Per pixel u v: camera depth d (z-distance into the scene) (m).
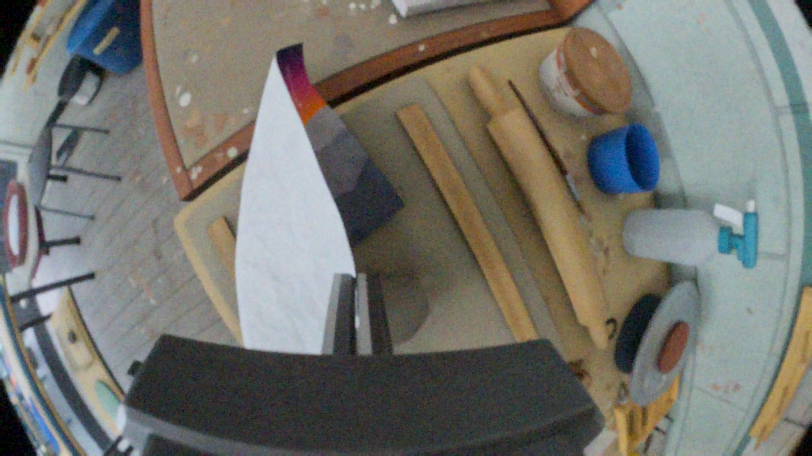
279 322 0.199
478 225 0.284
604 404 0.372
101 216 0.752
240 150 0.254
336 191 0.258
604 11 0.261
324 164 0.257
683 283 0.294
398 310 0.227
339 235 0.125
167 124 0.230
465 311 0.292
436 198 0.281
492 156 0.304
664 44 0.211
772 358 0.140
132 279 0.811
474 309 0.294
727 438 0.216
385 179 0.254
